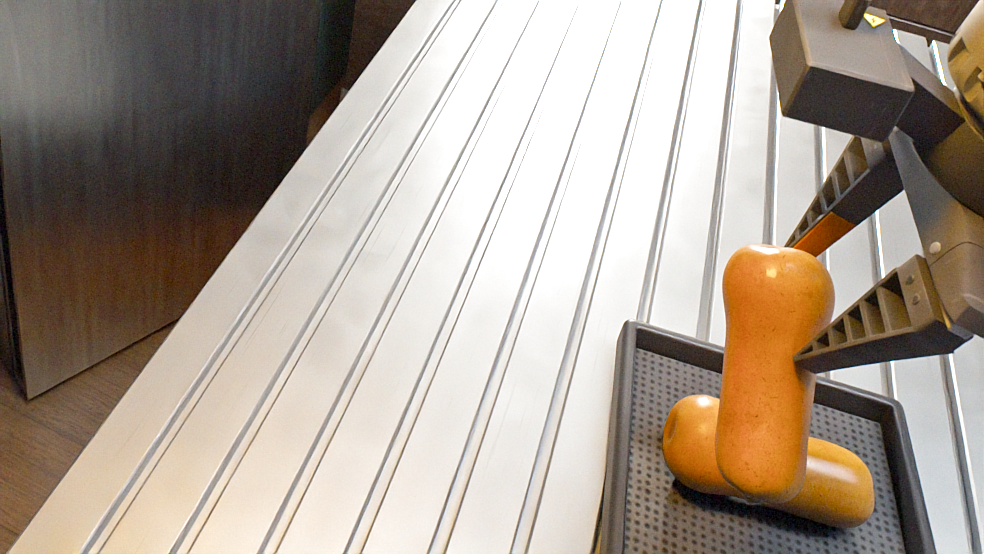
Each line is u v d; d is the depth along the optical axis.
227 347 0.713
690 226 0.872
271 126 1.588
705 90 1.066
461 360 0.715
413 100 0.983
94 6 1.225
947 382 0.770
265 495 0.608
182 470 0.615
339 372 0.693
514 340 0.739
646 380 0.701
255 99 1.527
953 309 0.406
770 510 0.625
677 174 0.934
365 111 0.958
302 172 0.870
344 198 0.847
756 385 0.502
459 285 0.782
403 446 0.662
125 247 1.482
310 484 0.618
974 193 0.429
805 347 0.491
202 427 0.643
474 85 1.019
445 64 1.046
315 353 0.704
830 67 0.411
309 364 0.695
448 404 0.681
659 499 0.622
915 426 0.715
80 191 1.361
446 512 0.626
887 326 0.439
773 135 1.029
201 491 0.605
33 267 1.368
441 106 1.000
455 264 0.797
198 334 0.706
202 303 0.730
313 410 0.664
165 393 0.661
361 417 0.664
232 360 0.690
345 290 0.758
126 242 1.478
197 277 1.644
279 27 1.485
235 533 0.585
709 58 1.125
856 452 0.670
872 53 0.424
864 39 0.433
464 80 1.025
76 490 0.596
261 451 0.633
